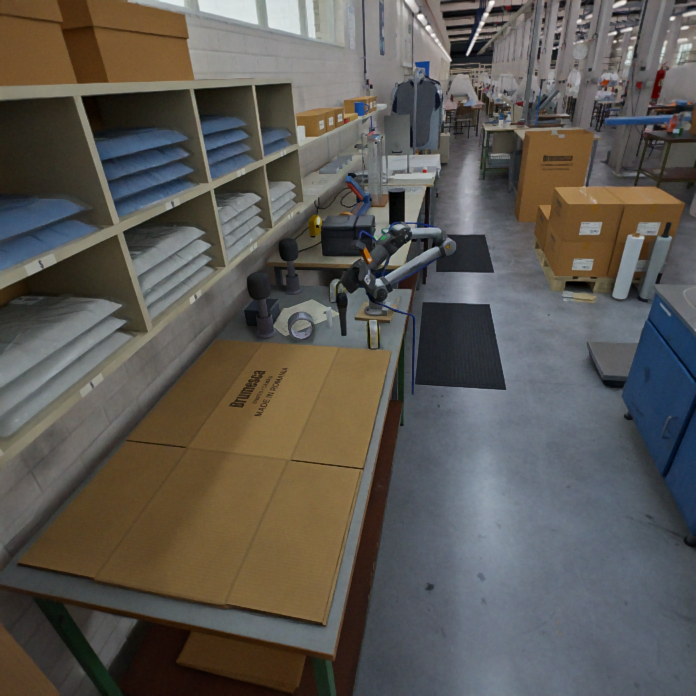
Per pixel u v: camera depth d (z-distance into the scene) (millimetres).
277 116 1864
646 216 3429
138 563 955
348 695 1264
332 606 866
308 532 997
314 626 836
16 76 689
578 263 3710
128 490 1132
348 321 1883
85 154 827
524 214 5624
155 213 1012
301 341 1760
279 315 1939
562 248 3678
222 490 1115
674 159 7243
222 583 906
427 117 5363
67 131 812
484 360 2996
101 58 850
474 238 5198
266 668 1318
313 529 1003
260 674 1305
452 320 3512
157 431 1323
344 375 1519
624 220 3475
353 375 1516
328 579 901
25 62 702
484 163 7840
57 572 957
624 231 3514
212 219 1281
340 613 854
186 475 1165
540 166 5317
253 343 1742
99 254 934
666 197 3504
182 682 1315
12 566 979
